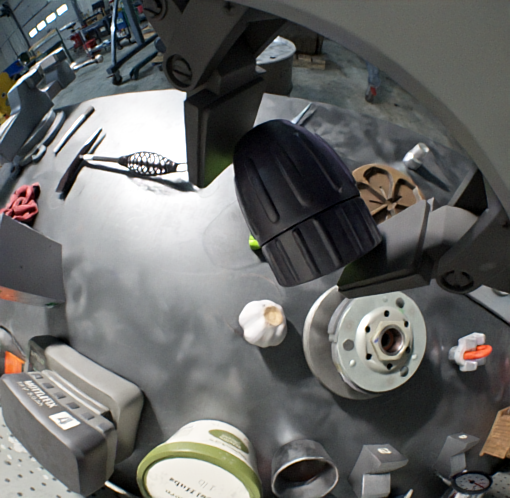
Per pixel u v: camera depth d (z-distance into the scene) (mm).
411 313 171
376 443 183
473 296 221
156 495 113
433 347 215
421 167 302
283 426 202
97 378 189
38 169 356
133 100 395
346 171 64
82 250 280
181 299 253
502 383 170
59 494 74
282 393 214
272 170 61
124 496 143
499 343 198
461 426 165
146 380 223
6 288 156
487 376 184
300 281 64
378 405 200
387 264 58
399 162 305
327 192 58
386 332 172
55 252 265
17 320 248
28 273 199
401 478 154
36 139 353
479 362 169
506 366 180
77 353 222
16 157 363
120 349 235
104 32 3322
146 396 217
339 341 169
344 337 170
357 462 174
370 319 169
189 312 247
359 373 159
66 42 3591
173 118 357
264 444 195
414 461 162
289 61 758
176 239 277
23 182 351
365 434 190
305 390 214
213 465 127
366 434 189
